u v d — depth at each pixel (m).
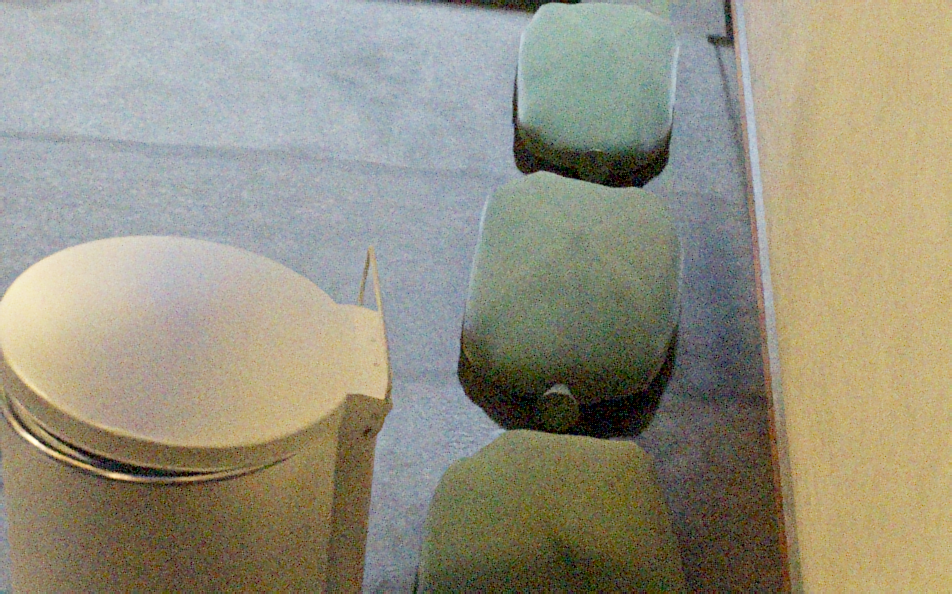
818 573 1.632
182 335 1.246
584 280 1.934
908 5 1.519
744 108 2.548
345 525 1.337
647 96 2.370
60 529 1.239
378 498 1.742
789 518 1.778
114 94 2.379
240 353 1.250
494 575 1.539
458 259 2.125
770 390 1.965
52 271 1.299
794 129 2.078
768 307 2.103
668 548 1.612
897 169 1.489
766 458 1.863
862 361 1.541
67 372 1.203
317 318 1.325
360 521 1.338
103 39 2.512
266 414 1.220
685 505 1.783
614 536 1.584
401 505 1.736
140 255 1.331
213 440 1.190
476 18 2.710
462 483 1.652
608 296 1.922
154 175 2.213
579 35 2.472
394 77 2.512
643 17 2.578
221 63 2.490
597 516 1.602
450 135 2.385
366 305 2.021
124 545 1.228
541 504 1.612
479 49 2.619
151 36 2.537
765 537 1.756
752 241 2.234
